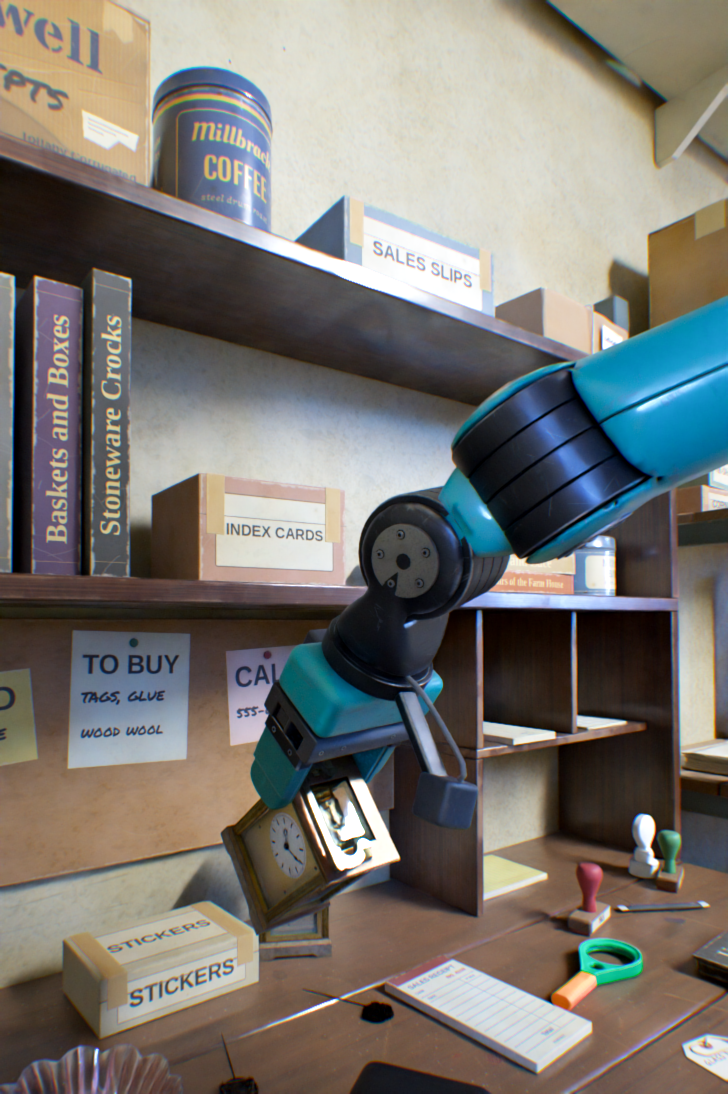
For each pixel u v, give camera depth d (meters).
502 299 1.123
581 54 1.268
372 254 0.737
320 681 0.400
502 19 1.139
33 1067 0.544
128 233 0.595
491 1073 0.537
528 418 0.311
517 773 1.120
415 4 1.023
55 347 0.541
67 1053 0.562
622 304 1.243
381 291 0.705
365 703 0.403
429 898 0.886
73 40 0.545
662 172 1.426
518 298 0.922
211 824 0.789
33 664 0.682
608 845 1.093
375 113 0.973
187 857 0.786
